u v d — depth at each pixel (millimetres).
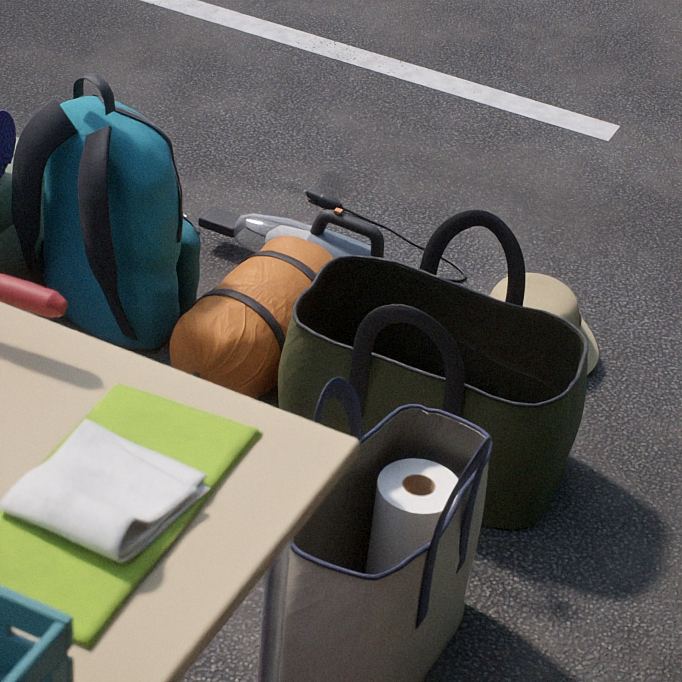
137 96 3445
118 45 3633
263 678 1618
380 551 2159
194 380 1528
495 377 2584
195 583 1311
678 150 3450
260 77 3564
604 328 2886
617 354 2825
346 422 2434
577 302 2777
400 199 3190
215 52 3644
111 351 1554
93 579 1297
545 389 2558
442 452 2192
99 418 1464
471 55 3741
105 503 1326
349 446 1468
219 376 2527
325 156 3304
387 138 3387
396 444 2196
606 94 3636
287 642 1997
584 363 2389
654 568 2391
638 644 2263
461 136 3421
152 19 3755
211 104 3444
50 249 2708
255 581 1334
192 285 2748
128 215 2543
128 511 1335
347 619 1925
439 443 2186
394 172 3274
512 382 2572
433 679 2179
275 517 1383
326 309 2603
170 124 3358
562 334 2486
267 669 1608
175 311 2696
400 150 3350
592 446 2612
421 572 1967
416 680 2137
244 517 1380
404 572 1925
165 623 1273
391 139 3385
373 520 2162
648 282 3020
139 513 1340
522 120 3502
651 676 2216
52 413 1471
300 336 2409
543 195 3249
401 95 3550
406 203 3180
